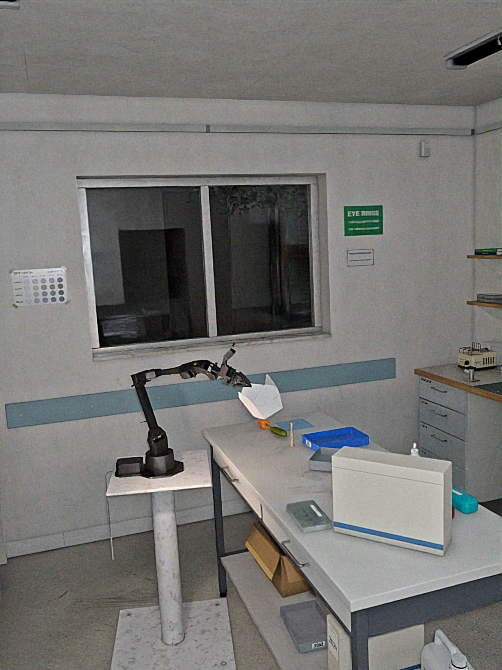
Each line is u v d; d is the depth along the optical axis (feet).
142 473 8.536
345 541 5.970
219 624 9.404
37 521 12.013
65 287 11.602
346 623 5.373
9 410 11.522
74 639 9.280
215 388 12.786
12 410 11.539
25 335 11.488
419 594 5.348
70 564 11.520
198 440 12.871
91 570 11.266
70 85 10.567
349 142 13.088
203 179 12.642
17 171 11.076
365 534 5.983
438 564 5.471
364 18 8.040
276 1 7.331
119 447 12.346
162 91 11.275
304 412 13.588
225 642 8.971
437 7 7.778
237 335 13.329
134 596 10.352
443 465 5.650
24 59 9.042
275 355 13.183
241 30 8.265
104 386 12.089
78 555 11.847
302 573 6.359
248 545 9.697
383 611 5.246
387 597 5.091
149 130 11.643
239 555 10.110
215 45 8.832
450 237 14.214
